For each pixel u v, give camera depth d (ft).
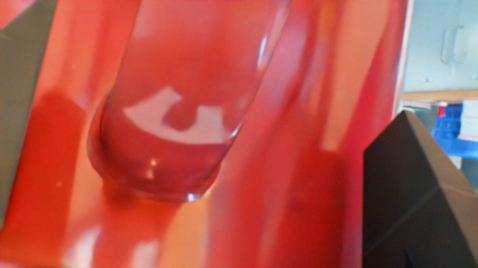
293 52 0.445
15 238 0.369
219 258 0.384
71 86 0.405
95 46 0.416
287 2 0.322
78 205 0.376
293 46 0.447
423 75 14.101
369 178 0.447
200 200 0.391
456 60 13.172
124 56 0.331
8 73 0.328
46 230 0.370
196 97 0.329
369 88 0.483
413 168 0.419
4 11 0.439
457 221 0.387
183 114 0.334
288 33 0.448
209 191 0.394
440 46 13.736
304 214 0.419
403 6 0.543
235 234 0.392
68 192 0.379
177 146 0.348
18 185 0.381
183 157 0.354
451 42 13.462
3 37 0.341
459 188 0.406
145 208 0.381
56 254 0.365
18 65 0.334
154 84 0.329
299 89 0.440
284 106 0.431
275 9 0.320
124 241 0.372
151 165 0.364
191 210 0.387
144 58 0.325
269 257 0.398
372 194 0.443
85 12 0.426
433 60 13.877
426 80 13.999
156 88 0.329
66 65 0.411
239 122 0.341
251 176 0.407
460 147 13.758
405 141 0.428
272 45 0.326
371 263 0.433
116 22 0.423
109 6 0.427
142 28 0.322
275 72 0.435
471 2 13.085
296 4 0.457
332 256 0.428
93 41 0.417
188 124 0.338
